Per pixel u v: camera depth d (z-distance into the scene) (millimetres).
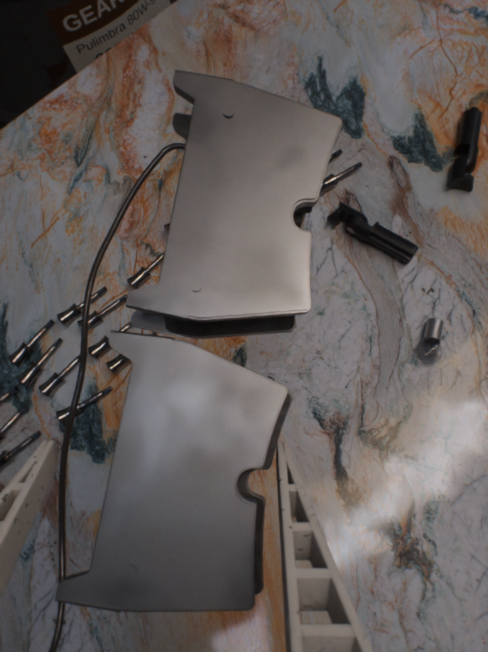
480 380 501
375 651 441
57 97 655
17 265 588
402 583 455
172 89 642
